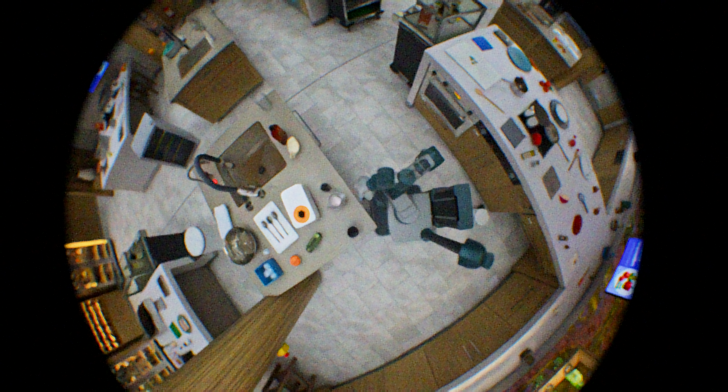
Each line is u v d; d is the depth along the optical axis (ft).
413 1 6.685
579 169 3.463
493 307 5.577
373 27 6.830
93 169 5.948
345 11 5.625
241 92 6.608
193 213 7.342
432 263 6.739
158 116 7.612
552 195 3.549
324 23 6.969
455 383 3.849
